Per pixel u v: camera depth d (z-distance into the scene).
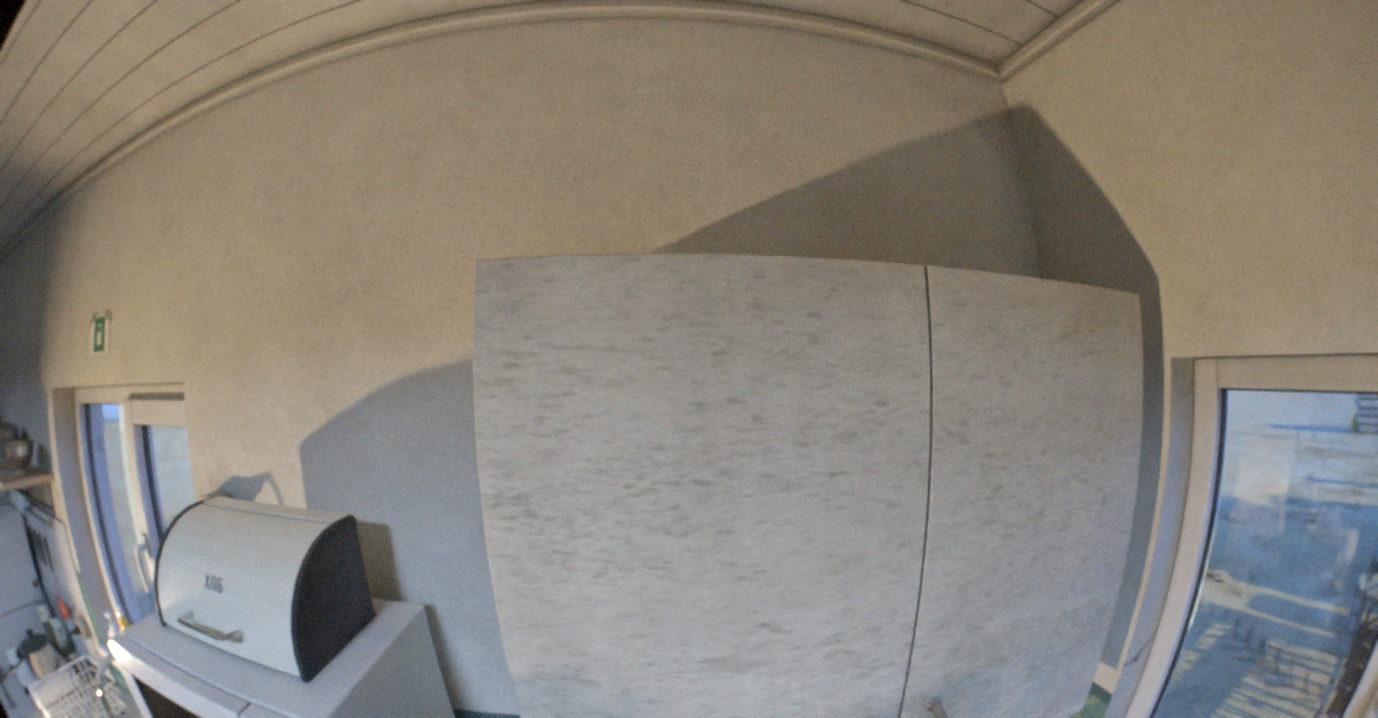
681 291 0.373
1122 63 0.462
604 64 0.667
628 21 0.671
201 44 0.365
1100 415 0.444
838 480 0.392
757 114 0.703
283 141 0.578
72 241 0.419
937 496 0.407
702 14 0.669
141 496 0.570
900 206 0.738
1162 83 0.398
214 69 0.448
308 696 0.313
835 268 0.391
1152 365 0.527
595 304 0.364
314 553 0.418
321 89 0.587
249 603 0.343
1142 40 0.401
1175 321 0.476
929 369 0.405
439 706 0.557
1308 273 0.225
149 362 0.521
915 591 0.406
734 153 0.697
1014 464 0.422
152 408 0.585
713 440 0.377
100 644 0.397
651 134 0.679
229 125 0.548
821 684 0.393
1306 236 0.218
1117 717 0.504
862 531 0.396
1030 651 0.435
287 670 0.331
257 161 0.569
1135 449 0.459
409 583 0.626
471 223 0.641
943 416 0.407
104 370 0.480
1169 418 0.491
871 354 0.396
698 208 0.689
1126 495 0.457
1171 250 0.468
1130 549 0.543
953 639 0.415
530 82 0.649
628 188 0.674
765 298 0.383
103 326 0.475
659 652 0.371
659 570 0.371
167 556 0.327
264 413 0.584
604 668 0.364
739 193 0.698
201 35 0.345
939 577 0.410
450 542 0.638
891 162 0.737
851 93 0.728
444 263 0.636
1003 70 0.735
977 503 0.415
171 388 0.618
